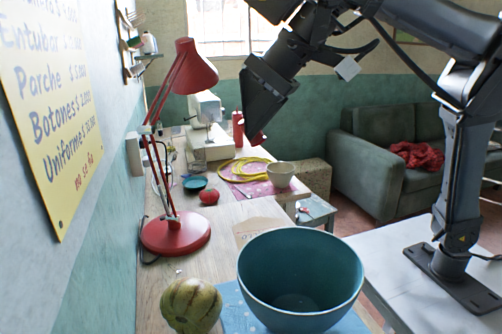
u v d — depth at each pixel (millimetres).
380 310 476
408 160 1822
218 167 1132
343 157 2031
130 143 692
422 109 2233
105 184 426
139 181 860
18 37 186
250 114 403
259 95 391
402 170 1595
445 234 431
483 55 315
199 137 1280
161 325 408
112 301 333
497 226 1774
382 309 470
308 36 340
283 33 349
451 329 390
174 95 1786
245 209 740
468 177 385
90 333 240
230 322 415
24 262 162
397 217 1788
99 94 452
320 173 2078
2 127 160
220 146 1165
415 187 1686
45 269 186
